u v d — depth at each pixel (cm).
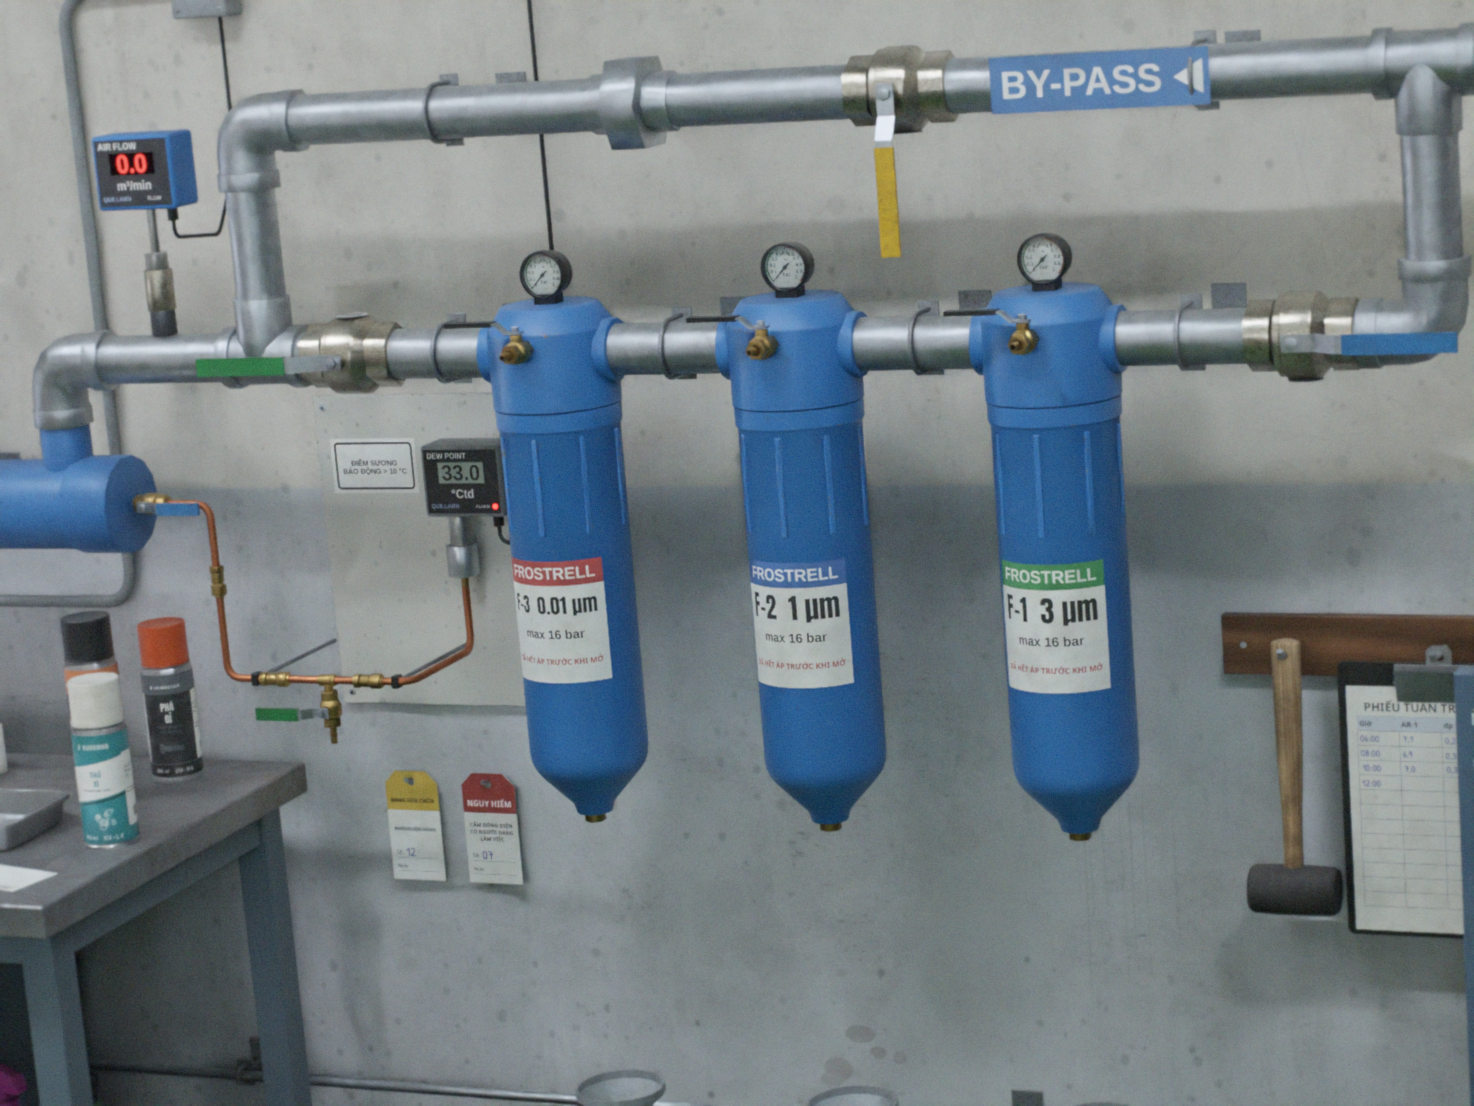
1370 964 392.0
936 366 373.0
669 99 376.9
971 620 401.6
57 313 441.0
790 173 398.0
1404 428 376.8
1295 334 352.8
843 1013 419.5
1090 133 383.1
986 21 384.9
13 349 444.8
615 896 428.2
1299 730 381.7
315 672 437.9
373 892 441.9
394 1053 446.1
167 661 424.2
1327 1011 395.2
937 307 377.0
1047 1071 410.6
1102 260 385.8
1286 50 350.4
